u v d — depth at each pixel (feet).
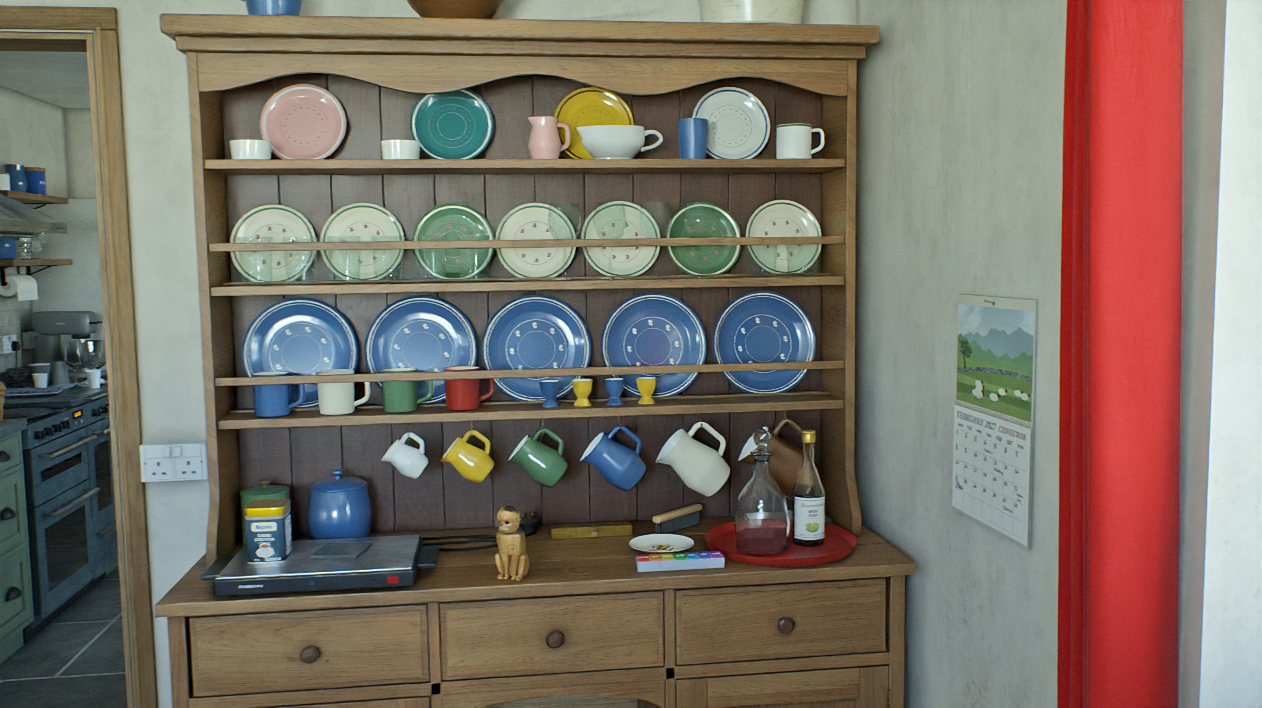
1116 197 4.458
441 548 7.771
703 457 7.930
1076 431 4.741
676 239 7.839
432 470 8.326
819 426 8.724
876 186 8.190
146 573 8.156
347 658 6.888
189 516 8.199
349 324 8.056
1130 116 4.422
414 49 7.360
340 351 8.081
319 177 8.005
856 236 8.669
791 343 8.559
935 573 7.269
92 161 20.245
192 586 7.010
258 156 7.461
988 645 6.504
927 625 7.429
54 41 7.831
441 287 7.639
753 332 8.524
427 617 6.987
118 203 7.880
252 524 6.960
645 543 7.764
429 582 7.028
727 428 8.619
